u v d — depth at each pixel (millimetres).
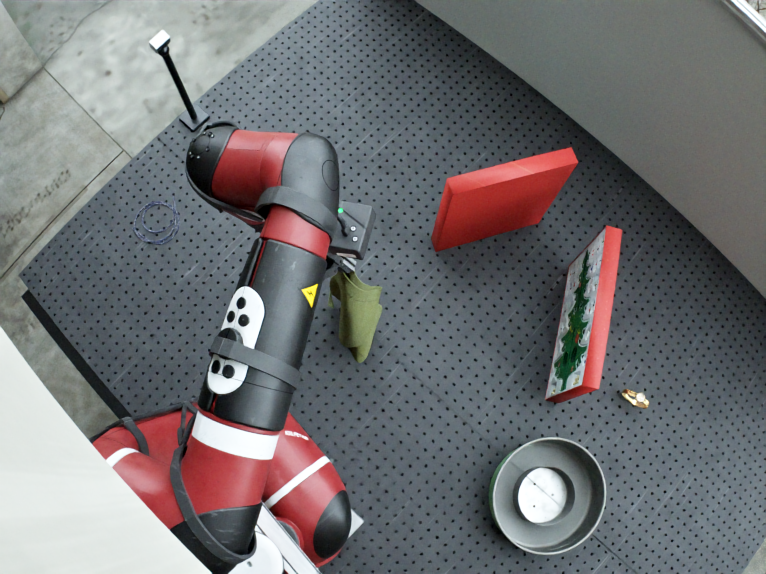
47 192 2345
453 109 1602
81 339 1440
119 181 1549
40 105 2457
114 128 2418
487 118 1596
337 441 1385
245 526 612
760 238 1335
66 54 2527
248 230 1513
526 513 1340
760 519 1319
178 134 1583
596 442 1383
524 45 1511
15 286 2241
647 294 1475
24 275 1491
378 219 1521
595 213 1529
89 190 2345
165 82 2473
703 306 1469
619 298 1472
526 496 1350
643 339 1446
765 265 1385
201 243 1504
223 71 2484
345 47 1653
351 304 1113
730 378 1418
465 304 1467
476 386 1417
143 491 616
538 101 1613
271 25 2546
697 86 1165
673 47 1137
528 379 1422
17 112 2451
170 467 628
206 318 1456
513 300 1470
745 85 1048
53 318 1453
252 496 618
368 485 1360
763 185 1206
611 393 1412
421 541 1327
